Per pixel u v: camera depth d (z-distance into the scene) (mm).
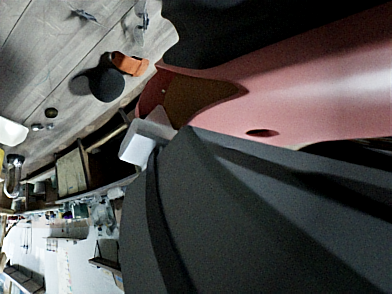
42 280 1702
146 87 99
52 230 1955
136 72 296
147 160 53
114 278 1095
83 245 1465
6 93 383
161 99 98
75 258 1470
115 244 1233
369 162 51
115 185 1072
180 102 75
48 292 1590
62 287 1477
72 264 1471
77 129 506
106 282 1200
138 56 317
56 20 263
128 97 1406
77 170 1579
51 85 372
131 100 1438
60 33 282
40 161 2324
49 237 1783
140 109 107
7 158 613
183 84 76
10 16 253
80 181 1413
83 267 1372
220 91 56
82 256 1420
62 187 1619
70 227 1745
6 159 659
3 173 787
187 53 56
